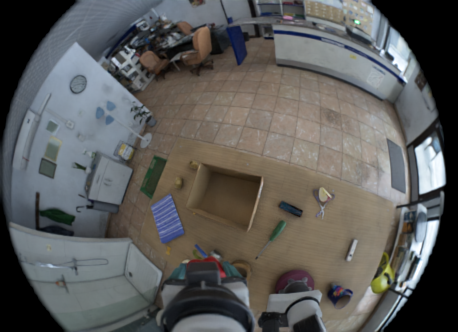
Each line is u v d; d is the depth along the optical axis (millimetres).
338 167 1139
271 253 461
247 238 512
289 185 524
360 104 1173
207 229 575
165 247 608
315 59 1320
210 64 2502
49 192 767
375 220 314
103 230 1877
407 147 607
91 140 1436
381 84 734
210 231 568
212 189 623
